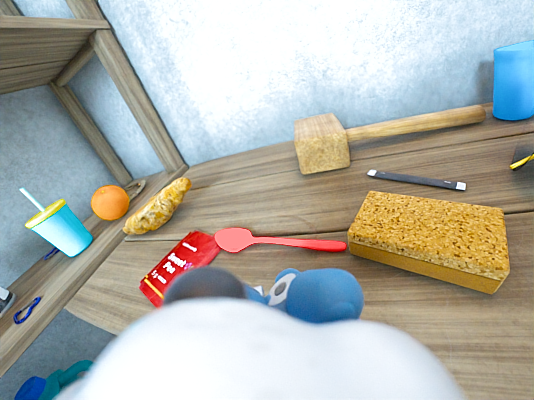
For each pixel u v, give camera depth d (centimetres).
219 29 36.5
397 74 33.7
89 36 37.5
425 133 29.8
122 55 42.0
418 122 28.0
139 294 23.3
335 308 5.5
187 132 53.7
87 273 31.7
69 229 34.7
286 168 36.3
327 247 19.2
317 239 21.2
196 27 37.0
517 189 15.9
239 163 45.9
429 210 15.1
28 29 26.1
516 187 16.1
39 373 39.8
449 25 26.9
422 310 12.2
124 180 66.6
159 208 32.4
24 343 22.4
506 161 19.0
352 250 17.6
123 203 41.9
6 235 39.3
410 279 14.2
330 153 28.7
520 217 13.9
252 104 45.1
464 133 26.0
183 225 33.1
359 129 30.9
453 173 20.9
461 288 12.1
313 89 39.8
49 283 31.5
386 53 32.2
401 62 32.3
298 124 34.4
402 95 35.7
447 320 11.1
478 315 10.5
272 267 20.4
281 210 27.4
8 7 38.4
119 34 40.7
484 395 7.8
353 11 29.7
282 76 39.7
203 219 32.4
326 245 19.4
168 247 29.4
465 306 11.2
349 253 18.4
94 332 53.1
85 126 55.4
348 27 31.4
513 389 7.5
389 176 24.0
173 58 42.0
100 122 58.7
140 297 22.8
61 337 45.5
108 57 39.7
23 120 44.0
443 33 27.8
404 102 36.3
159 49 41.3
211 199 36.9
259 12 33.2
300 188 29.9
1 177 39.5
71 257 37.0
